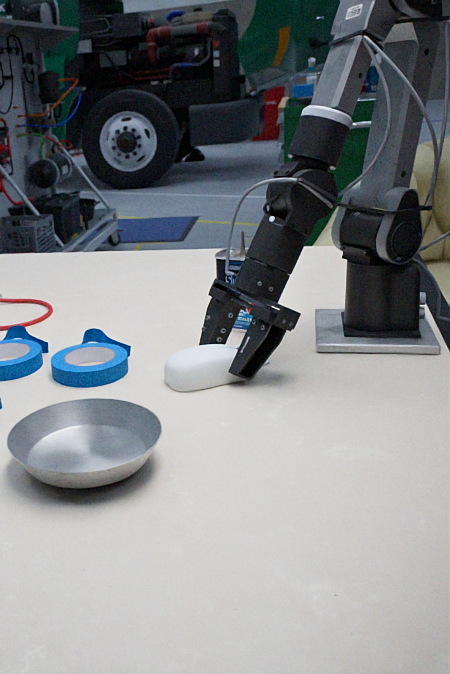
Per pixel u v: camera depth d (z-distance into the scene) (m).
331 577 0.512
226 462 0.674
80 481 0.625
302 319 1.023
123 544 0.572
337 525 0.568
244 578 0.520
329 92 0.808
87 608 0.506
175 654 0.459
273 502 0.606
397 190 0.851
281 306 0.785
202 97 7.697
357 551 0.536
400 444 0.675
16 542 0.588
